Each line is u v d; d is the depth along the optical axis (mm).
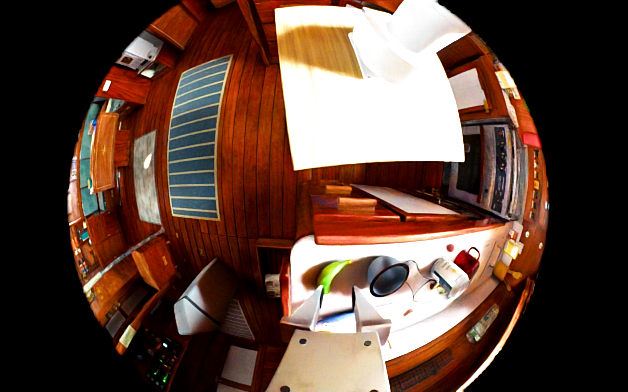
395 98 182
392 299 319
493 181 362
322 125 196
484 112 291
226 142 1045
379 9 302
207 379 758
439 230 238
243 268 1355
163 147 996
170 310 1408
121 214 1159
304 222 344
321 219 332
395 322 363
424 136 198
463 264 260
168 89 802
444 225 265
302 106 188
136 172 1020
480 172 425
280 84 934
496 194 344
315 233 233
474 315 264
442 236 231
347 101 186
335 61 165
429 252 282
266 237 1266
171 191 1121
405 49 91
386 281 263
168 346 756
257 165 1107
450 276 221
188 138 1001
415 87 168
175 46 468
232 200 1172
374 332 89
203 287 933
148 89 695
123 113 586
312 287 290
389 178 1155
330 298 302
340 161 211
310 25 135
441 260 275
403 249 274
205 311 788
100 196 627
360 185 992
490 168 363
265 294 1344
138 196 1105
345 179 1153
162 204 1155
